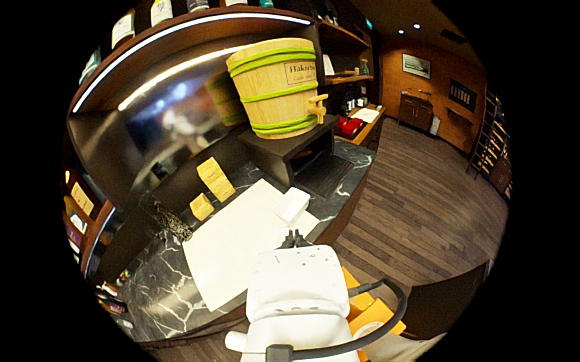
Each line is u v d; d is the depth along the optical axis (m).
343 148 0.633
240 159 0.669
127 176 0.240
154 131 0.314
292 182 0.471
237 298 0.243
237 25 0.238
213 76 0.386
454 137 1.268
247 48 0.216
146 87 0.211
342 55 0.864
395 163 1.610
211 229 0.432
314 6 0.401
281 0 0.245
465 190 0.700
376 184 1.451
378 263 0.817
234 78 0.314
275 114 0.360
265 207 0.470
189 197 0.533
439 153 1.446
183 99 0.350
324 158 0.578
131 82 0.147
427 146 1.679
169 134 0.368
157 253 0.348
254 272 0.111
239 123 0.575
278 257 0.135
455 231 0.524
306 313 0.056
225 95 0.465
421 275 0.506
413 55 1.095
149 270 0.270
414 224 0.917
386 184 1.405
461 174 0.905
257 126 0.414
